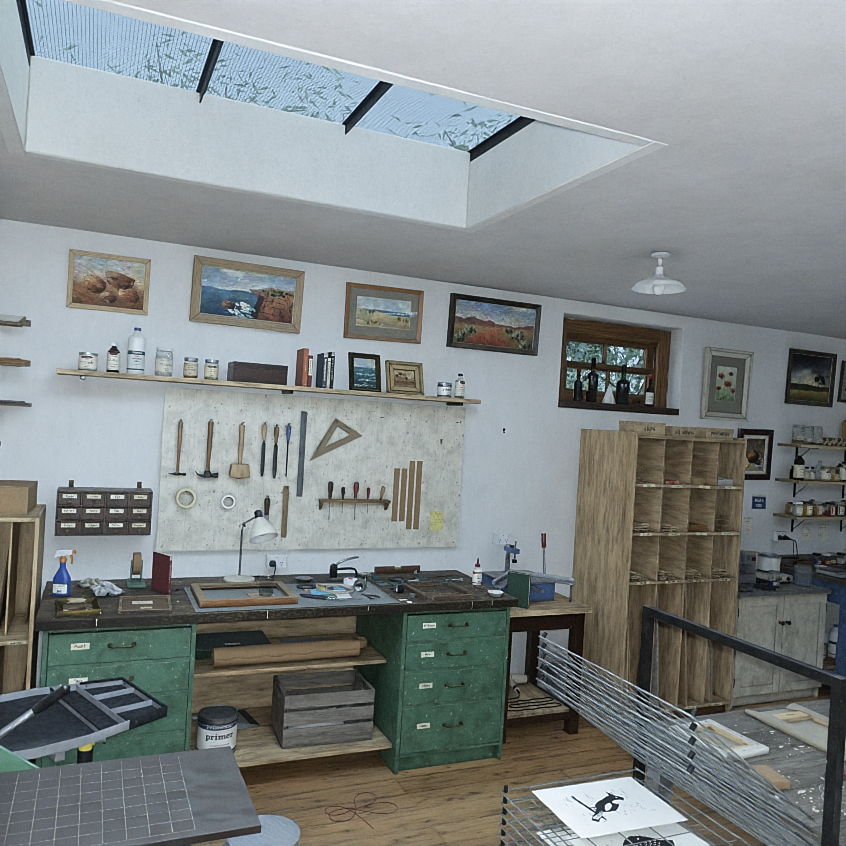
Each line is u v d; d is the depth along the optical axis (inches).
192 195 125.05
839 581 213.42
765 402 232.90
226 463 166.60
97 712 106.73
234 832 69.59
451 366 189.59
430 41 69.77
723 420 226.20
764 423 232.95
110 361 152.75
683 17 63.23
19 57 95.58
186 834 68.26
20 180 122.37
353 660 158.65
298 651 155.63
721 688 201.01
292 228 143.16
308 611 143.96
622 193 110.50
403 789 147.96
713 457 196.13
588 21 64.70
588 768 161.82
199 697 165.42
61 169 115.27
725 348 225.73
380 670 163.58
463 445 189.96
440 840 130.58
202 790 76.28
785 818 83.87
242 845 106.78
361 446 179.09
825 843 76.29
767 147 89.94
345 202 126.17
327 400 175.42
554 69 73.69
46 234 152.40
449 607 155.99
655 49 68.73
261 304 168.91
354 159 126.58
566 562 205.14
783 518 237.44
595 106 81.52
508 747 169.96
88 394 156.32
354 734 155.33
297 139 122.62
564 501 204.35
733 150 91.49
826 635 225.05
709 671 196.49
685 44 67.56
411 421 184.06
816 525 243.46
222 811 72.53
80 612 129.95
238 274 166.44
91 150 110.50
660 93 77.50
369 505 180.33
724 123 83.87
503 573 185.26
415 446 184.68
